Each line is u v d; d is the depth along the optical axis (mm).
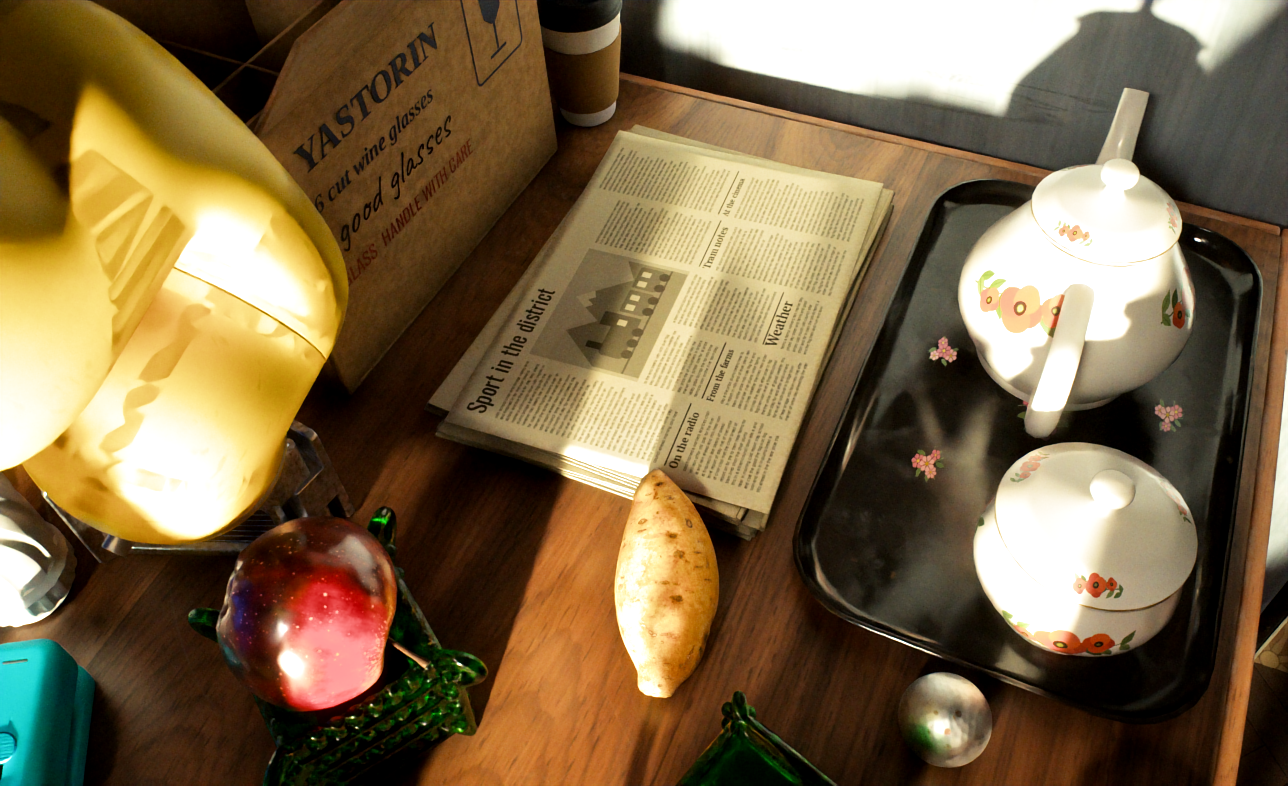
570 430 625
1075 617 492
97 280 257
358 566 436
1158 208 568
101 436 310
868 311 704
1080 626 493
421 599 582
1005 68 778
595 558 594
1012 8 743
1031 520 498
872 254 731
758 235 725
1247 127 731
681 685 545
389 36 599
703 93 864
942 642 551
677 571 534
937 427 638
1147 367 587
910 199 772
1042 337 587
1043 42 751
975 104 809
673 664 521
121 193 257
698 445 614
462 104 686
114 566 604
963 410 645
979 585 571
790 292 689
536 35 743
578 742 529
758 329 670
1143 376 593
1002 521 507
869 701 536
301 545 434
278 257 326
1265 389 649
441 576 591
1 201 229
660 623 523
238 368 331
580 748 527
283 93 491
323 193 589
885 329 677
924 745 492
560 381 650
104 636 576
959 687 497
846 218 732
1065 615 493
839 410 652
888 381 662
